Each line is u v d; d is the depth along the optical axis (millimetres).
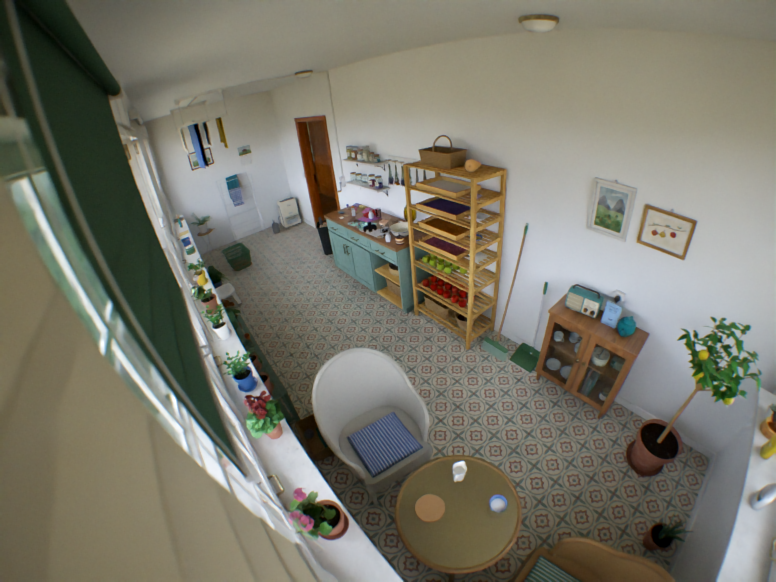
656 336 1933
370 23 1425
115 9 524
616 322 2026
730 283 1393
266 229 6496
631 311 2046
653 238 1722
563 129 1924
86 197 307
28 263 141
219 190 5476
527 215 2492
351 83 3484
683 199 1478
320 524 948
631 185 1717
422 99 2794
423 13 1292
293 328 3714
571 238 2250
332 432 1975
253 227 6372
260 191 6159
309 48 1916
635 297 1984
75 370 157
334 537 1078
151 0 561
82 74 418
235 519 311
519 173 2378
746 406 1454
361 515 1935
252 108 5343
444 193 2611
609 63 1466
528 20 1289
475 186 2282
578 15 1167
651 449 1736
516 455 2185
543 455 2144
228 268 5201
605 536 1551
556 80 1786
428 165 2699
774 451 888
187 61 1379
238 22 988
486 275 3026
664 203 1585
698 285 1572
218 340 2176
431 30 1736
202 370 734
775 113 891
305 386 2970
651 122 1445
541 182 2258
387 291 3986
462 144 2693
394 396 2204
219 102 4921
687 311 1684
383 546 1744
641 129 1512
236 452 555
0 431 74
